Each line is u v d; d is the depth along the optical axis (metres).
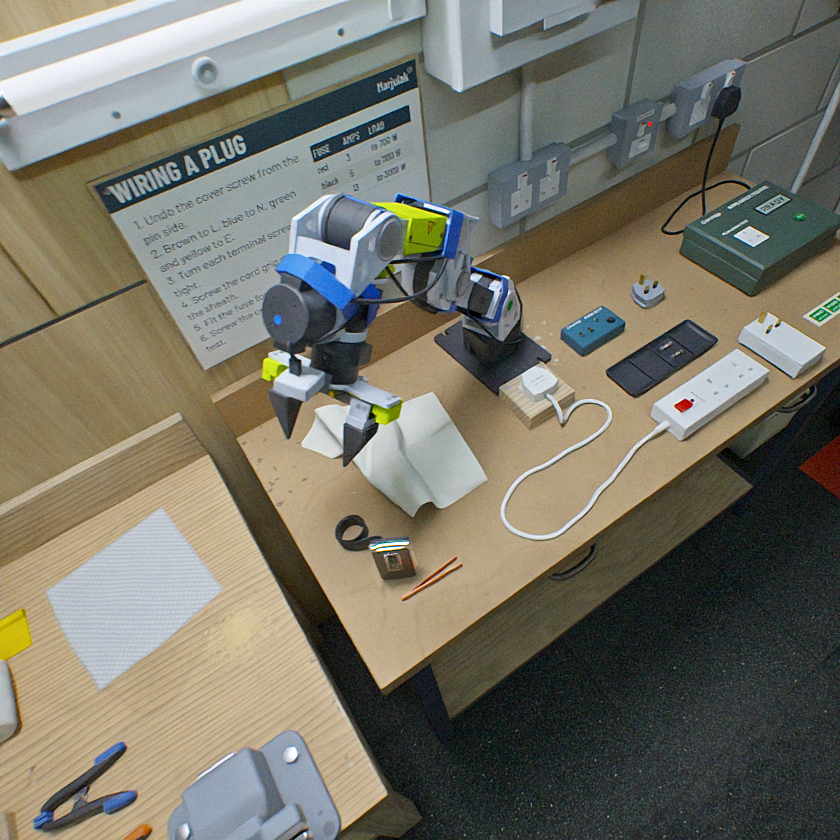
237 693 0.741
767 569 1.659
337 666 1.621
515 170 0.929
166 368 0.841
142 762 0.705
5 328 0.681
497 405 0.972
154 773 0.696
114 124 0.586
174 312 0.783
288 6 0.568
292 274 0.536
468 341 1.012
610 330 1.012
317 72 0.691
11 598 0.852
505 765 1.440
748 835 1.312
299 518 0.883
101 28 0.532
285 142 0.718
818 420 1.932
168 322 0.795
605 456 0.892
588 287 1.118
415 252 0.630
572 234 1.137
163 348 0.817
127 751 0.714
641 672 1.533
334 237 0.568
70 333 0.729
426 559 0.823
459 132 0.859
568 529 0.828
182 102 0.607
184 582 0.839
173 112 0.634
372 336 1.009
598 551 1.556
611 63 0.936
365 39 0.697
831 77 1.330
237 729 0.716
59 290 0.687
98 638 0.802
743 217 1.086
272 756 0.682
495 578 0.796
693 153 1.187
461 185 0.926
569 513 0.842
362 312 0.600
